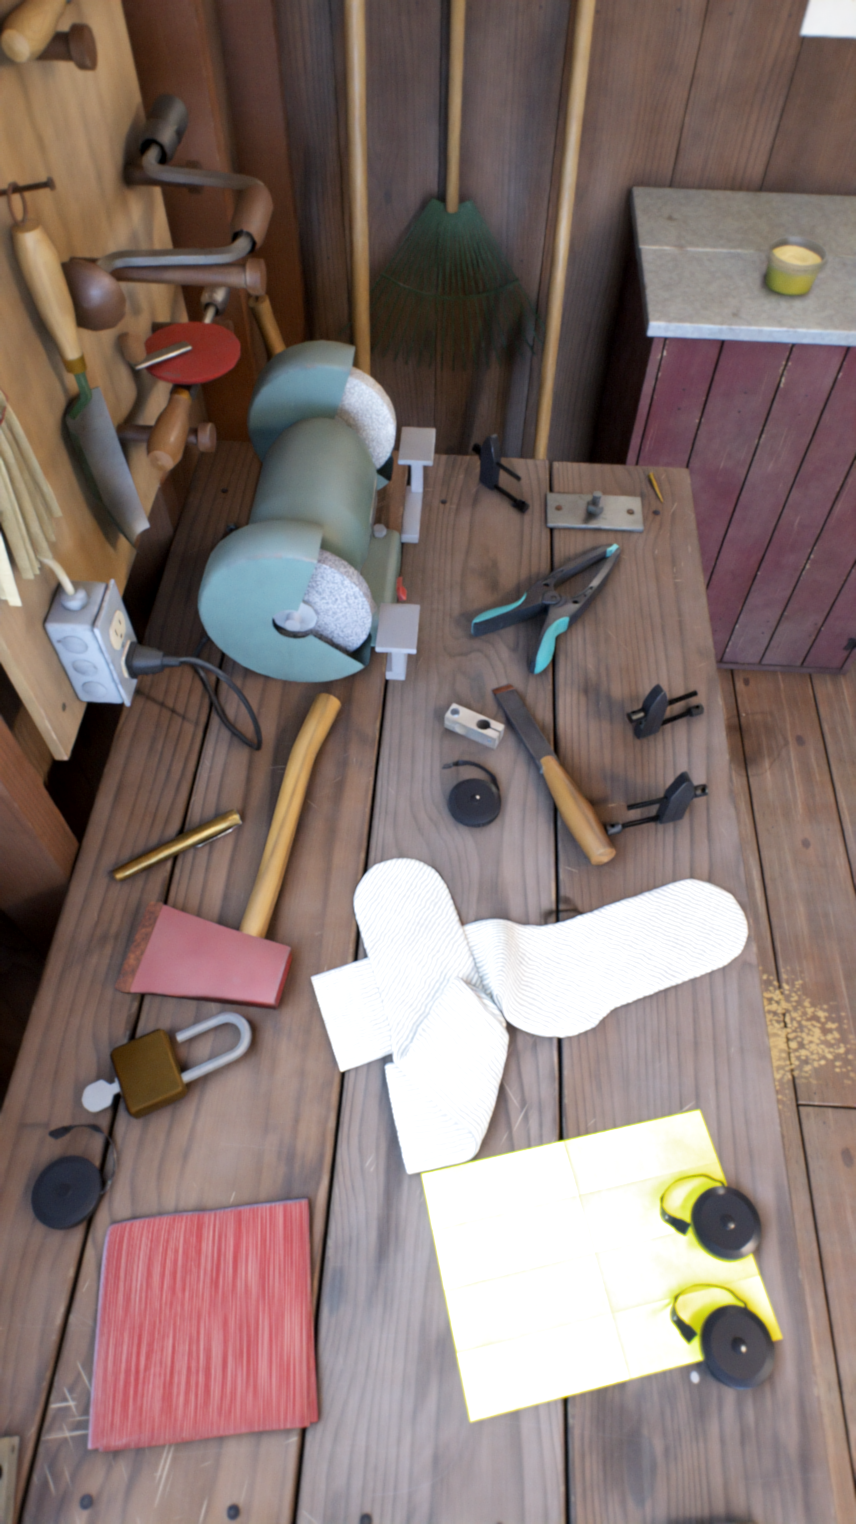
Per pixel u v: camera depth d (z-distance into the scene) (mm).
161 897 894
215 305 1020
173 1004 836
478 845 930
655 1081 805
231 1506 641
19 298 718
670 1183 760
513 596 1116
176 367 933
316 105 1678
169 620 1087
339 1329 701
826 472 1757
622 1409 676
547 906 894
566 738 1003
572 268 1892
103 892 895
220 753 985
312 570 845
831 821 2003
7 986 988
